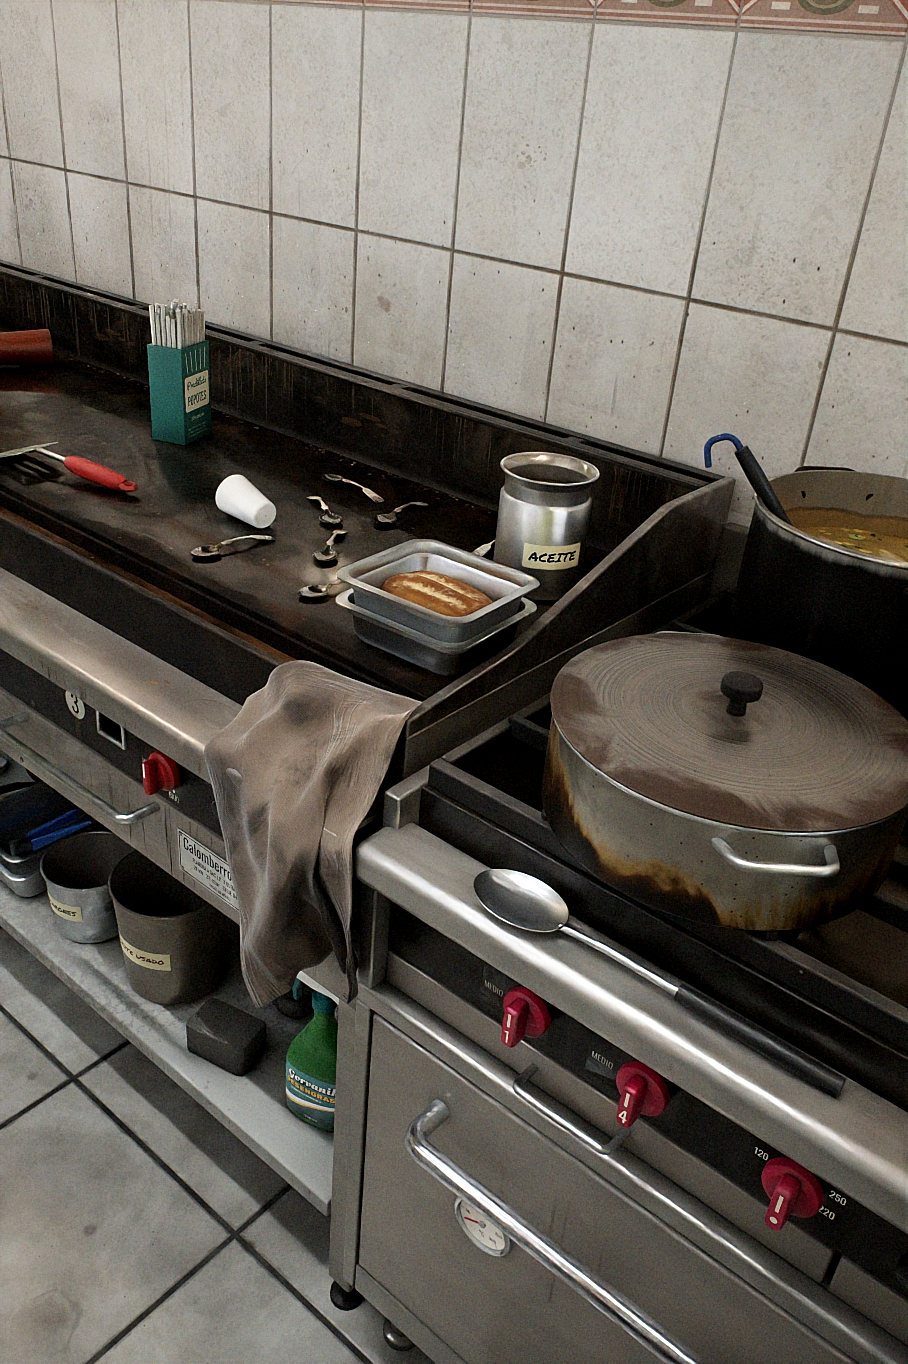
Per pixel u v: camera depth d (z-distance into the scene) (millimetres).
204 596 1277
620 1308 909
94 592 1306
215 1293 1471
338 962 1091
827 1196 821
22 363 2033
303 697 1073
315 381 1729
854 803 805
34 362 2037
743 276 1340
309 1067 1429
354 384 1677
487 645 1150
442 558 1243
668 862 812
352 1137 1214
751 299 1343
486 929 914
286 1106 1506
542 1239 956
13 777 2118
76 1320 1425
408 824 1024
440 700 1048
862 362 1284
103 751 1331
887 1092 794
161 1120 1701
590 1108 962
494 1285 1128
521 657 1138
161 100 1891
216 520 1460
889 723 915
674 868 812
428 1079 1076
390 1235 1234
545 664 1186
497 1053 1022
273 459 1701
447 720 1070
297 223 1784
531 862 955
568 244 1479
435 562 1249
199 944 1598
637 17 1316
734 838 784
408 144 1592
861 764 851
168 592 1322
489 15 1442
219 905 1269
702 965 867
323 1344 1425
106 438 1722
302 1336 1431
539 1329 1101
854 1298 836
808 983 812
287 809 1035
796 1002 819
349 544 1426
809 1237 845
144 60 1885
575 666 959
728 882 803
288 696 1076
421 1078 1084
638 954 909
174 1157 1646
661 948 890
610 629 1280
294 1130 1474
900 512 1222
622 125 1374
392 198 1643
